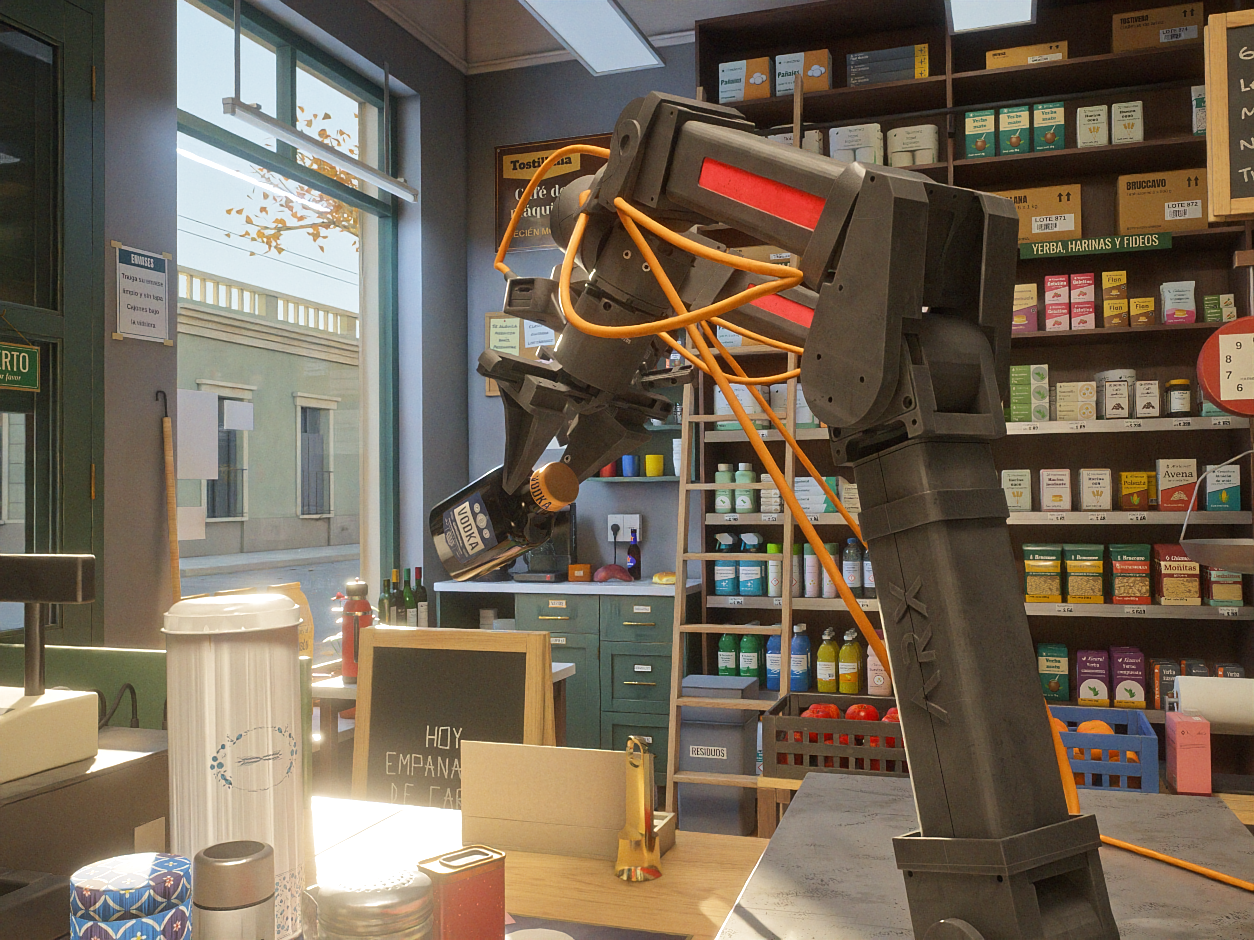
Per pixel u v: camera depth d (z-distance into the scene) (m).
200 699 0.863
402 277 5.045
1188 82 4.006
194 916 0.703
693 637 4.707
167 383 3.494
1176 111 4.416
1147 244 4.119
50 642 3.053
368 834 1.174
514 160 5.361
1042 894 0.480
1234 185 2.213
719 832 4.196
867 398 0.513
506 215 5.369
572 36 4.333
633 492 5.140
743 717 4.158
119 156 3.322
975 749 0.481
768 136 4.636
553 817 1.102
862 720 2.324
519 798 1.114
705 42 4.794
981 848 0.468
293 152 4.324
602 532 5.185
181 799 0.869
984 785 0.478
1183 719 2.161
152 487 3.425
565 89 5.291
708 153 0.645
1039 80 4.394
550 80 5.317
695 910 0.950
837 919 0.795
